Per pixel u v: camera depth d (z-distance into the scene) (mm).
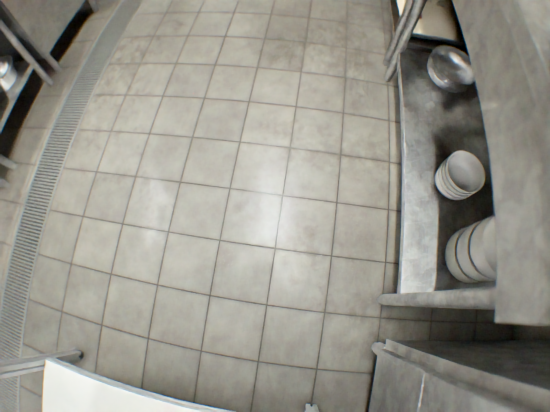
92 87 1302
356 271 1042
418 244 867
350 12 1429
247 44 1353
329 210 1108
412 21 933
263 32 1378
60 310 996
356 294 1019
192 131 1211
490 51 425
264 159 1170
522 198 344
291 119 1222
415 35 1134
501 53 392
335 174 1149
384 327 983
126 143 1202
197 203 1120
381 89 1270
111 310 1002
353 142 1189
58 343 957
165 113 1241
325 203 1116
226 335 982
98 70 1335
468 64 986
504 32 377
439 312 991
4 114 1050
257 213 1107
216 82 1285
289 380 935
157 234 1086
